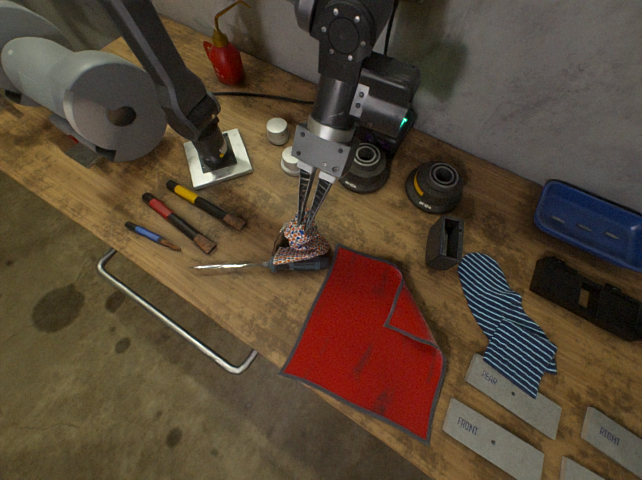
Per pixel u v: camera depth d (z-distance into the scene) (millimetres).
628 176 506
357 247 537
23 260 1422
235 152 610
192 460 1099
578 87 440
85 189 578
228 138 622
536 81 463
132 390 1193
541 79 457
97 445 1115
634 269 487
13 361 1233
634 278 523
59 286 1370
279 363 450
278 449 1118
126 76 469
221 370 1231
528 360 451
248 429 1143
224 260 521
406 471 1098
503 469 394
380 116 291
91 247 1457
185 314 1326
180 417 1156
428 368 447
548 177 589
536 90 473
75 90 418
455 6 440
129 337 1279
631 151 473
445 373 449
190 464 1094
